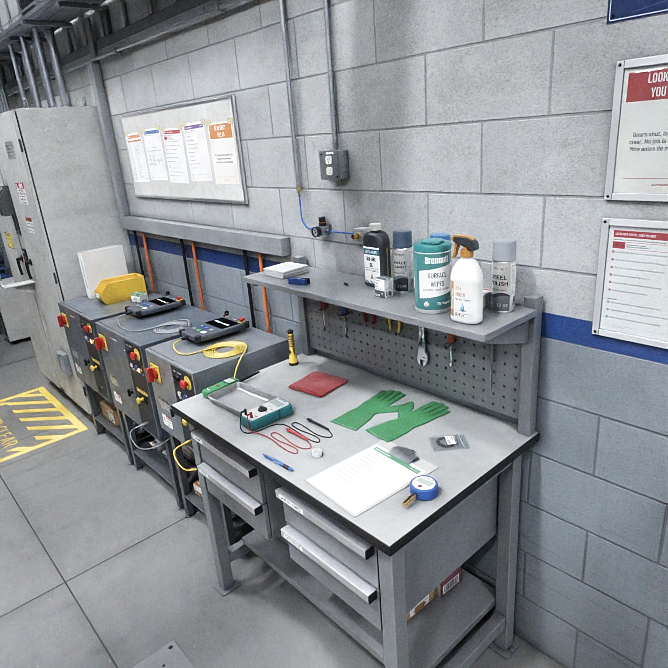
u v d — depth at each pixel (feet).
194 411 6.741
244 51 7.501
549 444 5.681
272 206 8.044
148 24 9.143
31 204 11.164
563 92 4.583
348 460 5.463
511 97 4.924
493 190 5.321
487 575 6.925
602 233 4.642
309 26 6.483
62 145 11.079
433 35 5.320
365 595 4.870
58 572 8.489
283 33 6.689
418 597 5.337
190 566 8.398
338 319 7.457
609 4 4.149
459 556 5.720
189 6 8.143
